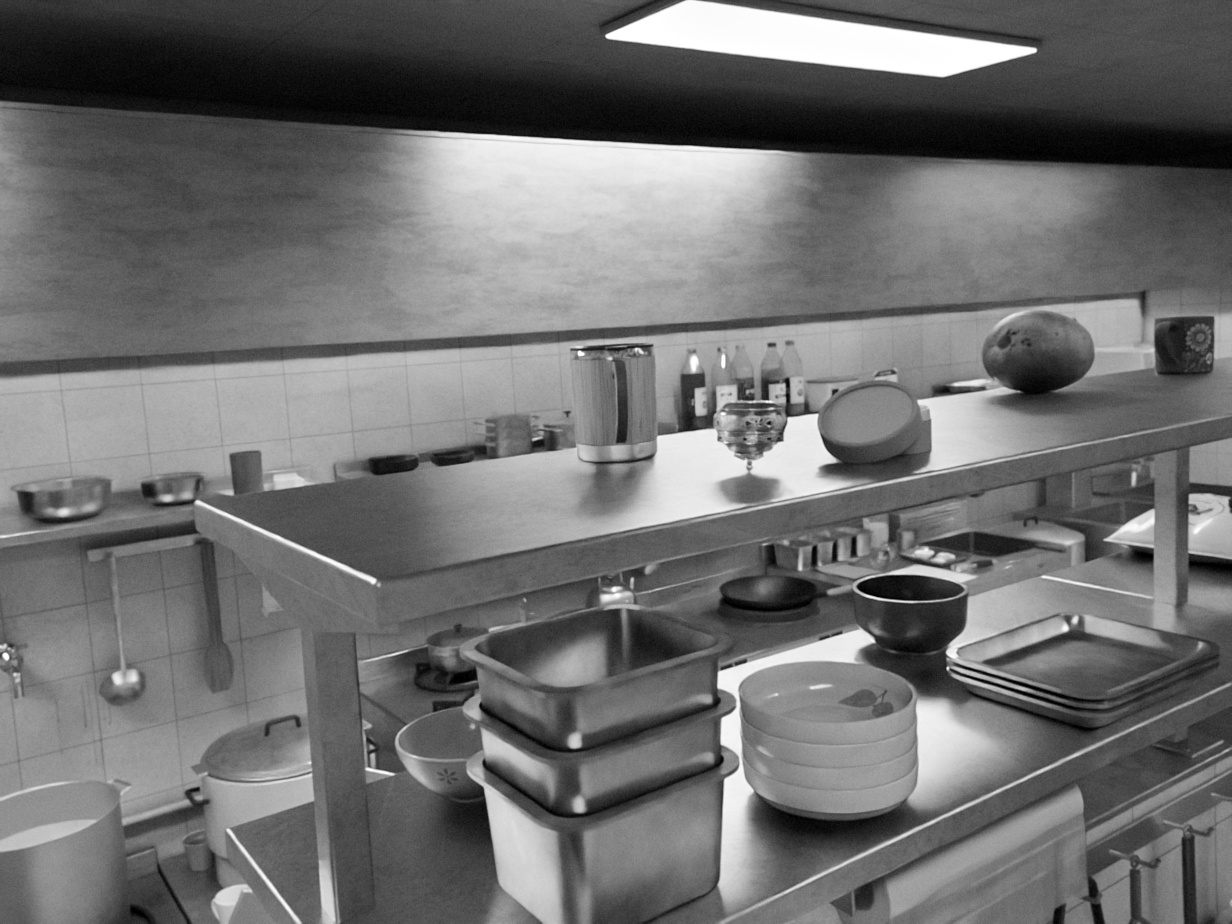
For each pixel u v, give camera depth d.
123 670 3.010
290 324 2.434
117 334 2.235
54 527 2.714
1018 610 1.489
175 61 2.647
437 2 2.246
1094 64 3.281
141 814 3.120
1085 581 1.618
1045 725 1.098
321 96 3.109
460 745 1.049
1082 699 1.072
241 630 3.271
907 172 3.584
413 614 0.620
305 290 2.449
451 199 2.640
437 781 0.949
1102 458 1.019
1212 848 1.485
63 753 3.020
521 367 3.762
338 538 0.732
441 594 0.630
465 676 3.409
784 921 0.816
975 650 1.222
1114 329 5.875
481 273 2.700
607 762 0.741
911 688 0.950
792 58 2.810
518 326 2.772
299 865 0.894
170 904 2.933
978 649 1.225
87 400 2.987
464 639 3.351
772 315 3.285
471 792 0.960
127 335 2.245
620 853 0.755
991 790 0.962
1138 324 6.004
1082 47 3.035
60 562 2.978
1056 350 1.418
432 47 2.608
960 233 3.763
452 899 0.828
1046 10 2.603
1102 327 5.809
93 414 2.998
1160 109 4.239
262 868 0.893
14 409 2.890
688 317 3.096
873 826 0.906
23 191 2.124
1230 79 3.703
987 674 1.152
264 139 2.376
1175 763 1.449
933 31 2.663
